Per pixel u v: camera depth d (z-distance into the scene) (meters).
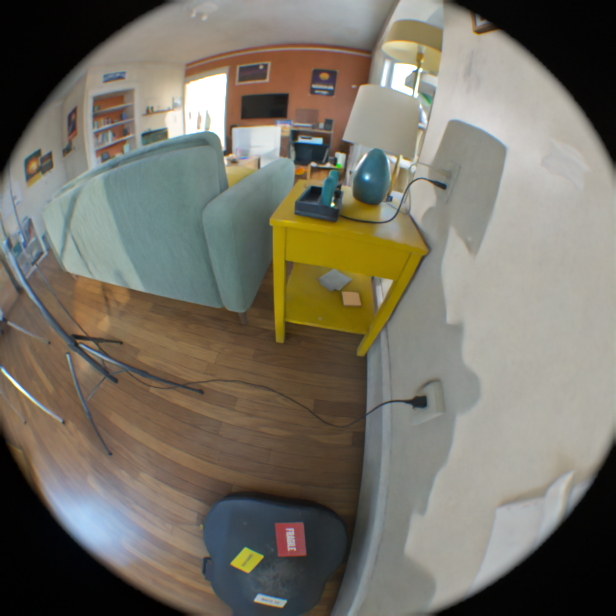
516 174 0.177
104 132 1.318
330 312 0.835
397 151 0.440
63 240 0.595
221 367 0.803
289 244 0.544
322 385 0.805
